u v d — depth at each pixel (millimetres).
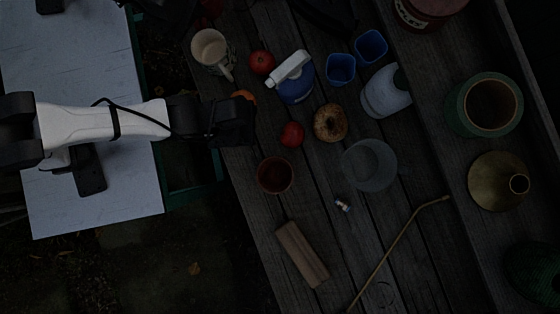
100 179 846
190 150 1704
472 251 522
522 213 508
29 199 869
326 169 865
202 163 1699
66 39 865
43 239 1747
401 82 606
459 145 514
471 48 514
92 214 858
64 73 865
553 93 1374
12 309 1756
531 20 1274
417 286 848
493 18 481
